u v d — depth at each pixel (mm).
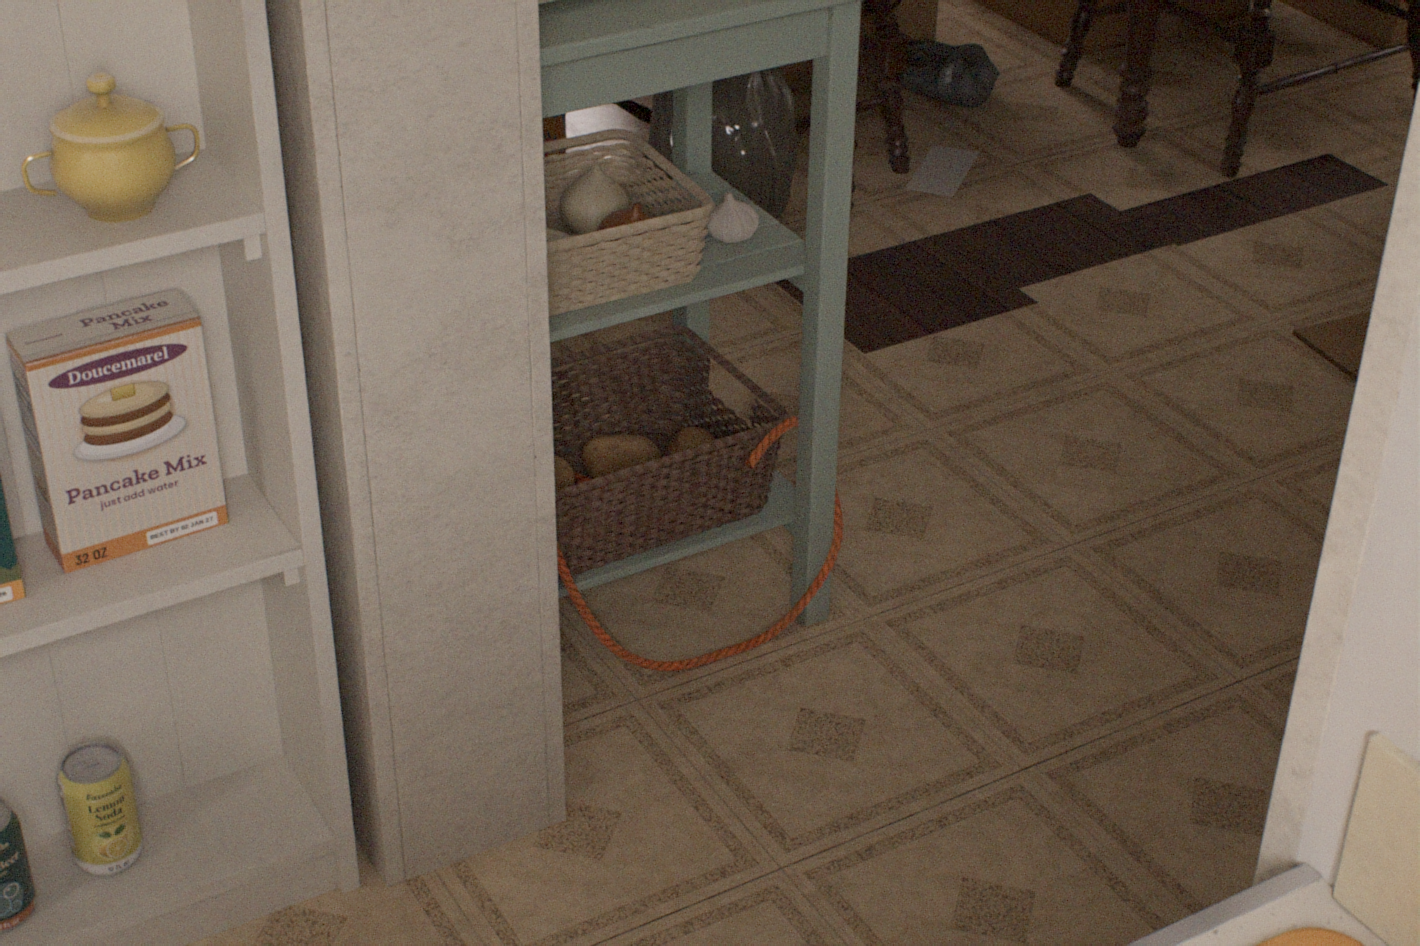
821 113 2146
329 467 1897
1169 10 3570
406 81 1698
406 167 1736
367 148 1710
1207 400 2925
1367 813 816
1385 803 805
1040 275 3228
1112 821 2219
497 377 1887
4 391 1824
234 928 2077
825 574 2444
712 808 2228
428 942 2065
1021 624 2498
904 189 3466
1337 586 805
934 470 2771
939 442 2828
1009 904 2116
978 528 2662
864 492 2727
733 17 2010
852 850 2178
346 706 2073
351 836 2086
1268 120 3711
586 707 2363
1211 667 2435
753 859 2166
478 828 2150
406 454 1877
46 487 1811
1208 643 2472
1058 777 2275
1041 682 2409
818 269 2236
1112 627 2495
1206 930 833
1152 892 2133
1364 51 3979
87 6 1698
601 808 2226
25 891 1957
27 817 2053
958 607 2525
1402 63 3933
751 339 3052
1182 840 2196
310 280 1794
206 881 2026
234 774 2153
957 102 3721
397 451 1870
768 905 2112
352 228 1738
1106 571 2589
